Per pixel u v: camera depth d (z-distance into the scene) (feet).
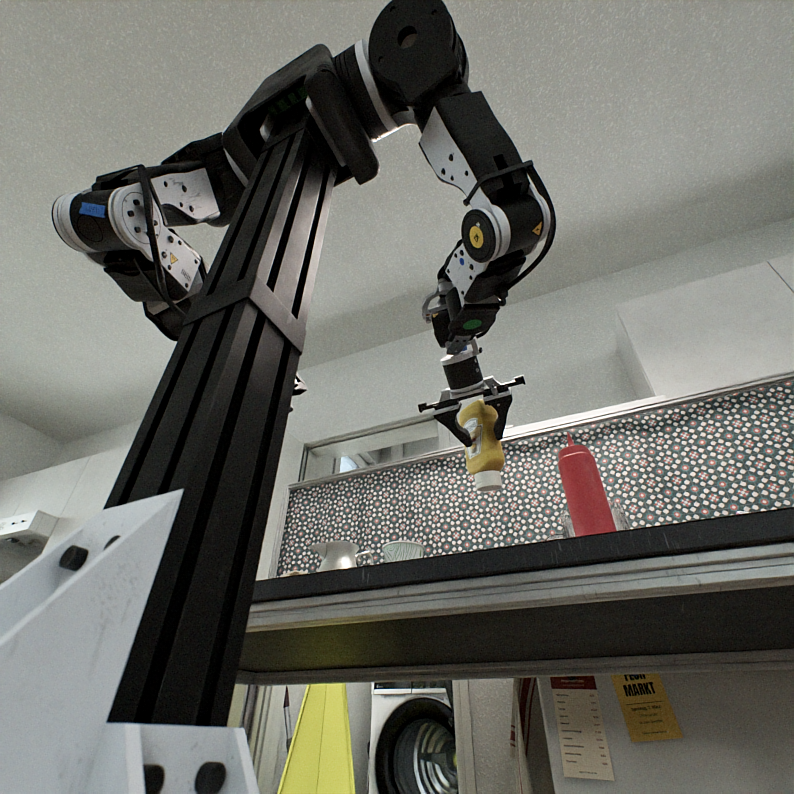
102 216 1.366
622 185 7.194
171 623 0.633
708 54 5.812
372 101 1.637
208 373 0.896
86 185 7.325
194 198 1.713
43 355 10.643
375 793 6.709
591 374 7.454
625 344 6.675
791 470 3.464
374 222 7.774
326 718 5.465
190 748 0.561
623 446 4.149
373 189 7.307
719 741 3.039
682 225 7.733
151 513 0.638
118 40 5.787
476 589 1.664
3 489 11.485
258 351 0.953
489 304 1.876
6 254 8.406
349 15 5.552
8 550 10.187
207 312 1.013
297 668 3.972
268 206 1.297
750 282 6.001
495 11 5.501
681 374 5.661
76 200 1.396
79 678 0.494
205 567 0.684
